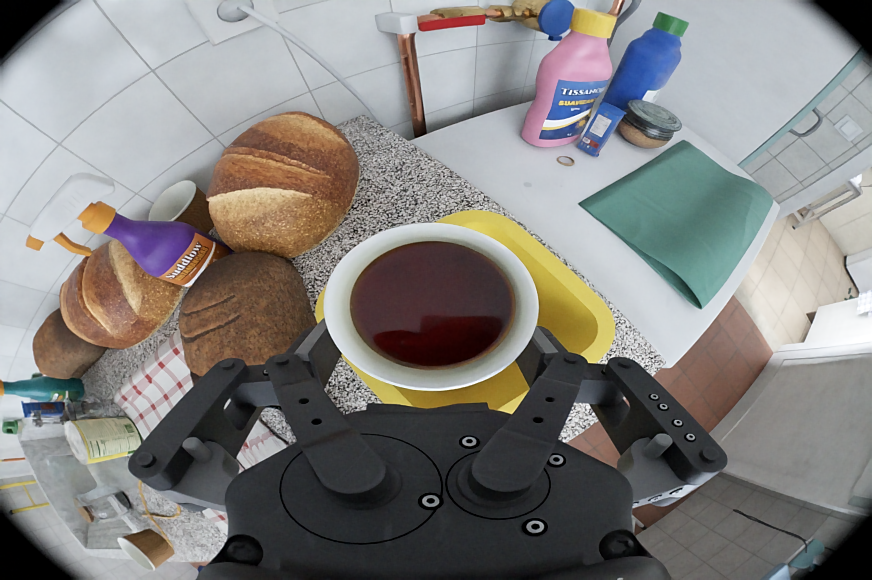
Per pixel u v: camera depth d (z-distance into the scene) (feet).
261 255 0.808
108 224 0.479
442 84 1.309
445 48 1.034
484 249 0.373
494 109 1.758
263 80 0.776
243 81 0.726
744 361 3.256
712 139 1.426
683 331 0.959
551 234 1.124
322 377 0.328
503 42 1.108
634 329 0.854
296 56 0.741
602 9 0.913
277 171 0.726
